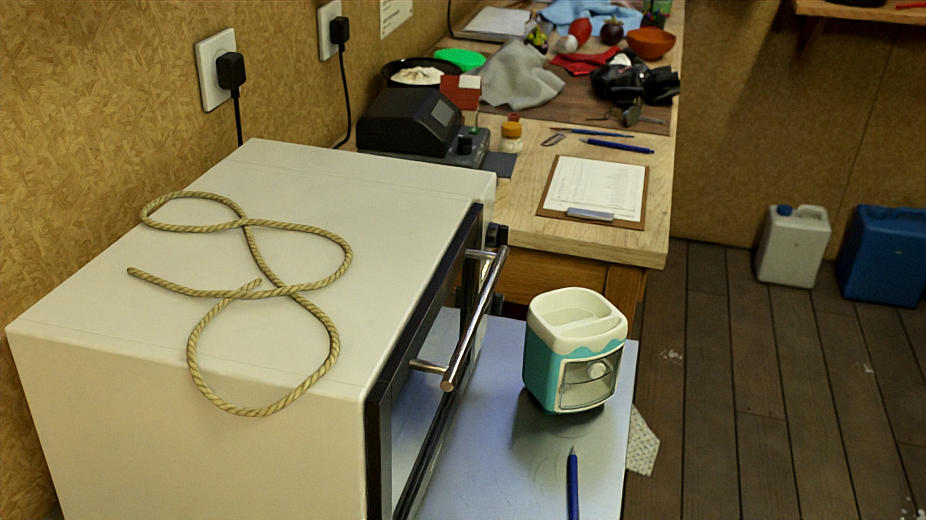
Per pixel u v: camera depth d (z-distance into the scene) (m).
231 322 0.682
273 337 0.666
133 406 0.673
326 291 0.728
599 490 0.880
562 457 0.921
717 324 2.560
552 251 1.179
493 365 1.060
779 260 2.728
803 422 2.180
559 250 1.175
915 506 1.947
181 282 0.732
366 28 1.499
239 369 0.629
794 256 2.707
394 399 0.648
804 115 2.689
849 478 2.010
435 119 1.217
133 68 0.847
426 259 0.784
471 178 0.947
